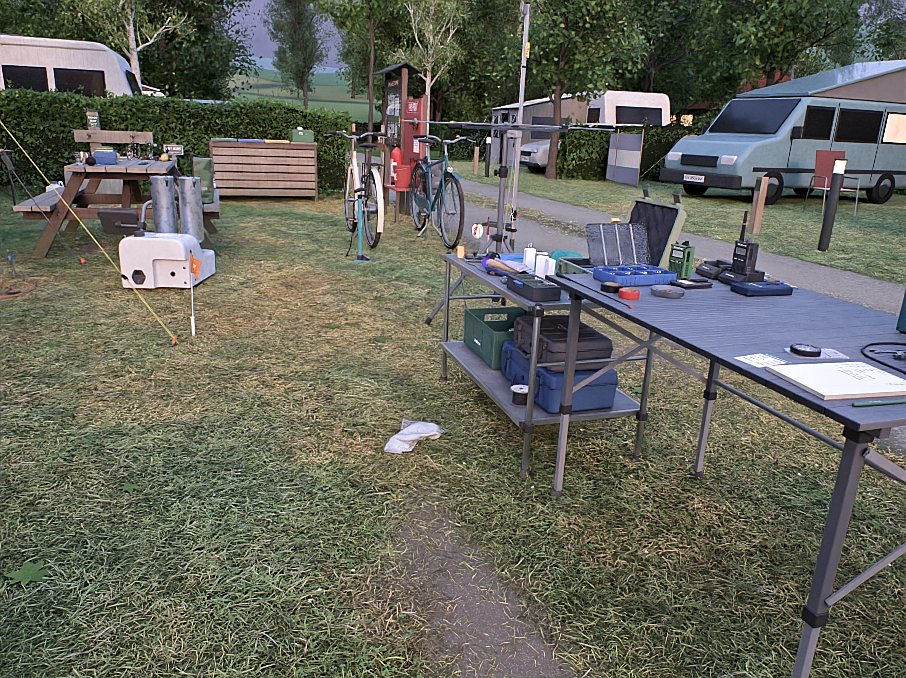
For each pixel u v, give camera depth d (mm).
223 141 9494
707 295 1841
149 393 2840
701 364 3541
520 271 2500
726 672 1475
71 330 3676
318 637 1554
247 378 3101
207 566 1777
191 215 4837
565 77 16551
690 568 1858
